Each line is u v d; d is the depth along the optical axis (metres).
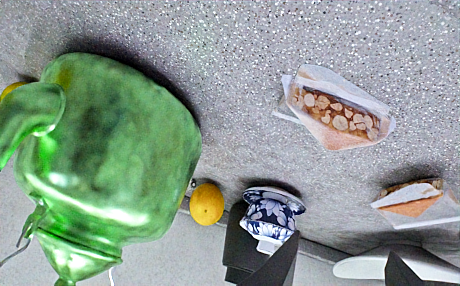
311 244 0.696
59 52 0.294
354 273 0.635
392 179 0.322
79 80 0.243
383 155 0.285
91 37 0.257
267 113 0.283
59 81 0.246
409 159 0.277
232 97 0.276
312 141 0.303
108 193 0.233
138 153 0.249
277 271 0.093
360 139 0.226
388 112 0.229
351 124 0.229
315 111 0.229
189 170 0.310
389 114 0.231
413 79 0.192
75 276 0.264
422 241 0.480
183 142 0.286
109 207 0.236
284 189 0.448
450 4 0.120
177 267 0.625
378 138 0.226
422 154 0.264
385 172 0.313
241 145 0.359
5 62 0.349
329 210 0.473
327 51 0.196
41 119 0.221
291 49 0.204
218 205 0.494
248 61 0.228
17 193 0.592
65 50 0.287
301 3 0.171
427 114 0.217
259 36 0.203
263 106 0.274
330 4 0.165
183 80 0.275
